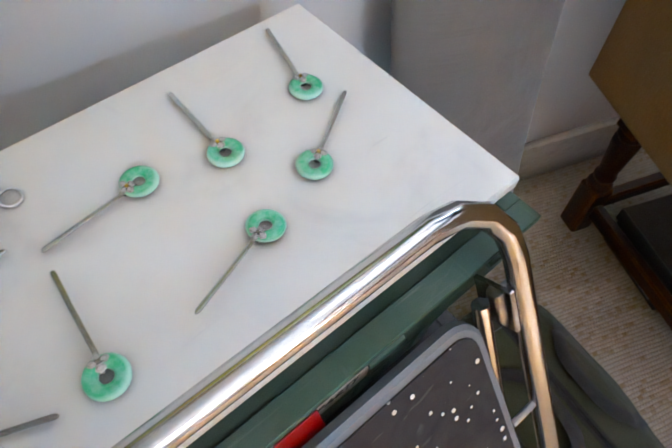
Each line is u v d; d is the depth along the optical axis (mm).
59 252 472
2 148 761
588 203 1167
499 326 1003
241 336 436
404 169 530
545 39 817
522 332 542
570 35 1000
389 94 583
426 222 415
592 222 1270
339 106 562
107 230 485
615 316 1146
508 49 785
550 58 1031
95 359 412
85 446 389
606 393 937
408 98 581
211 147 527
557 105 1164
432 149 544
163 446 330
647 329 1132
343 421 459
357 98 579
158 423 333
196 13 705
